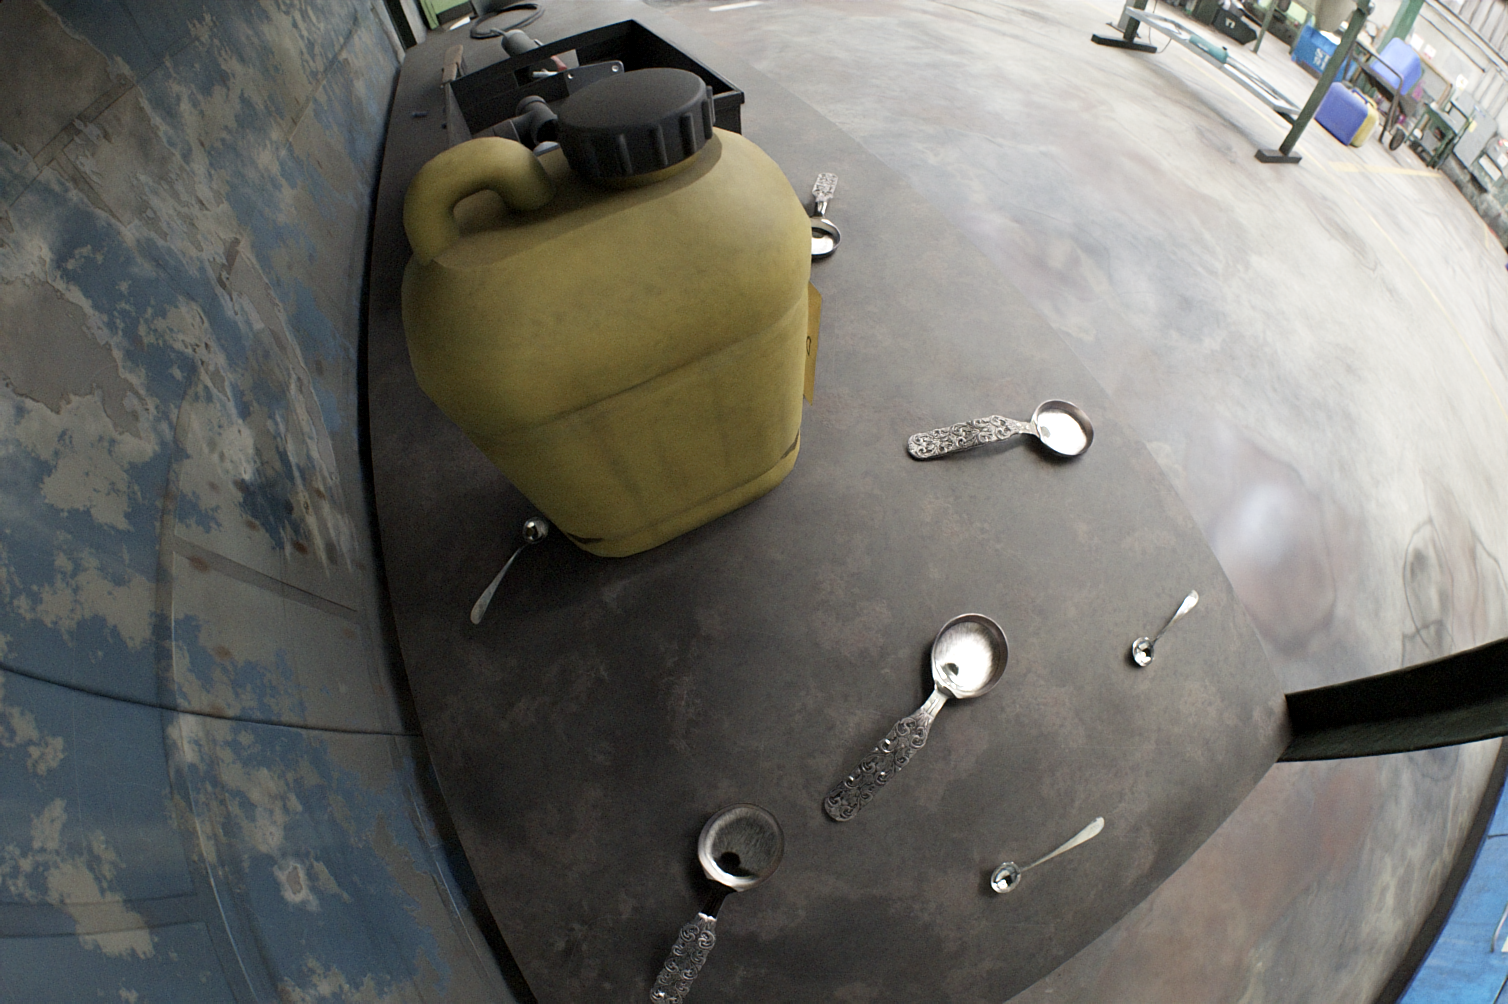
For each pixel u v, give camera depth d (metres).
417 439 0.429
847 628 0.358
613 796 0.319
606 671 0.351
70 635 0.097
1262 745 0.298
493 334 0.164
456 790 0.317
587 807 0.316
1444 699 0.147
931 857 0.297
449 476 0.413
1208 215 0.862
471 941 0.277
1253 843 0.414
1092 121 1.001
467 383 0.173
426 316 0.165
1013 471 0.398
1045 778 0.311
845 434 0.414
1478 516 0.543
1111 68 1.215
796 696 0.342
